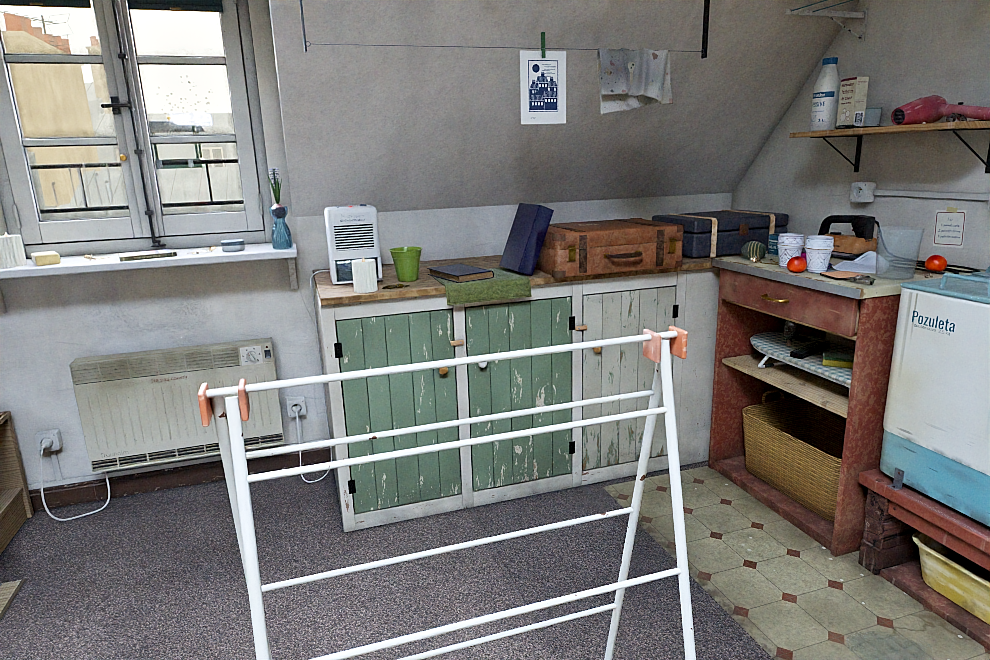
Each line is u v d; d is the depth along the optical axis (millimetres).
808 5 2092
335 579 1953
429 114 2213
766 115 2646
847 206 2418
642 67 1996
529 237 2189
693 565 1956
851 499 1935
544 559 2015
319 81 2002
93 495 2459
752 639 1656
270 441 2515
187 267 2381
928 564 1776
